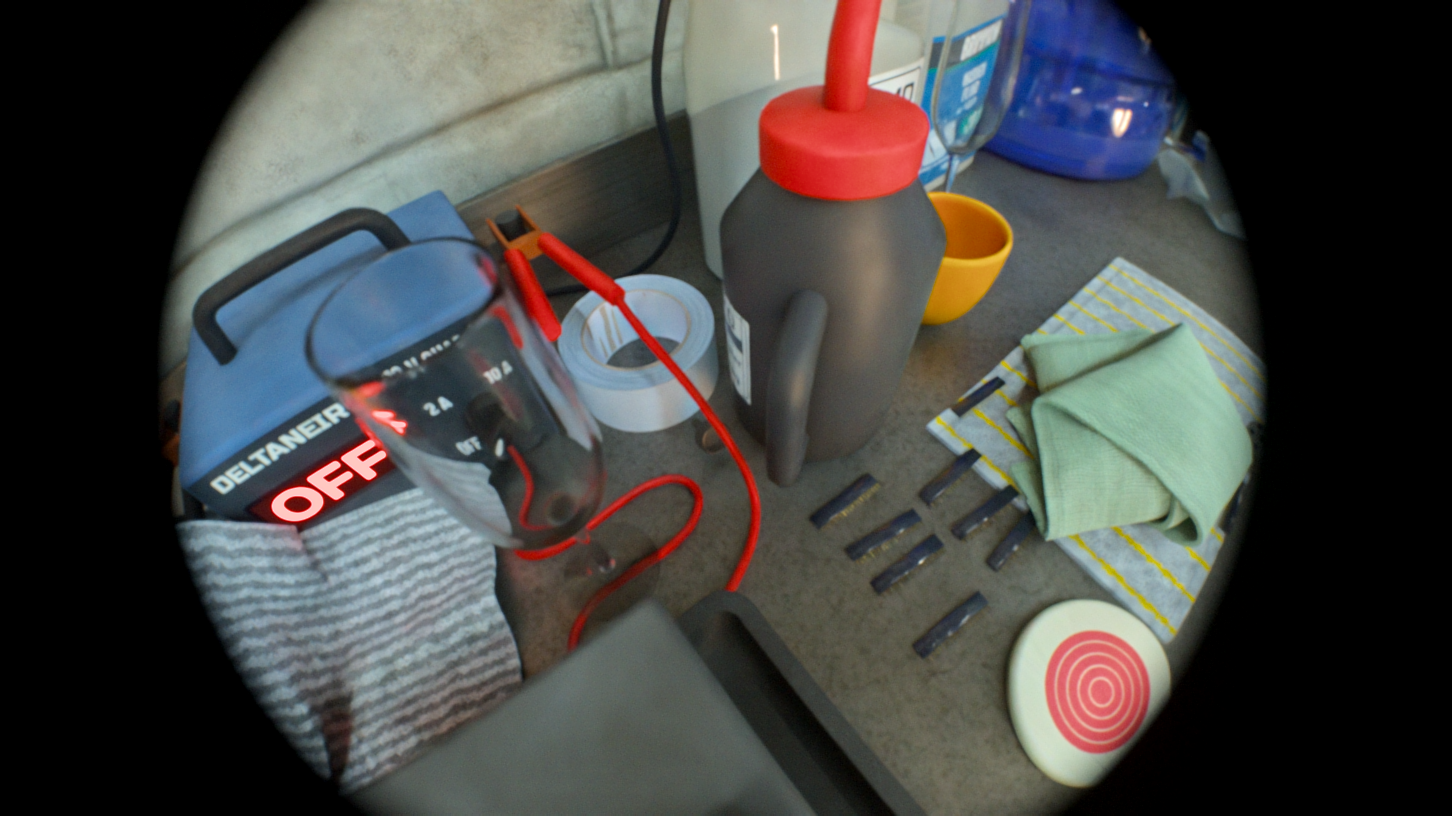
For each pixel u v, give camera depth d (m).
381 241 0.257
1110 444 0.261
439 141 0.353
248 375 0.226
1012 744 0.212
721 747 0.076
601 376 0.316
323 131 0.296
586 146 0.428
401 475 0.277
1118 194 0.487
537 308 0.261
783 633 0.258
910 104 0.190
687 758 0.075
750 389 0.281
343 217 0.235
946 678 0.236
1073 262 0.422
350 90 0.292
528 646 0.263
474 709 0.230
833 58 0.170
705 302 0.351
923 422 0.332
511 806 0.071
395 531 0.287
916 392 0.348
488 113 0.362
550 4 0.335
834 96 0.178
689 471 0.324
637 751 0.076
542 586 0.284
